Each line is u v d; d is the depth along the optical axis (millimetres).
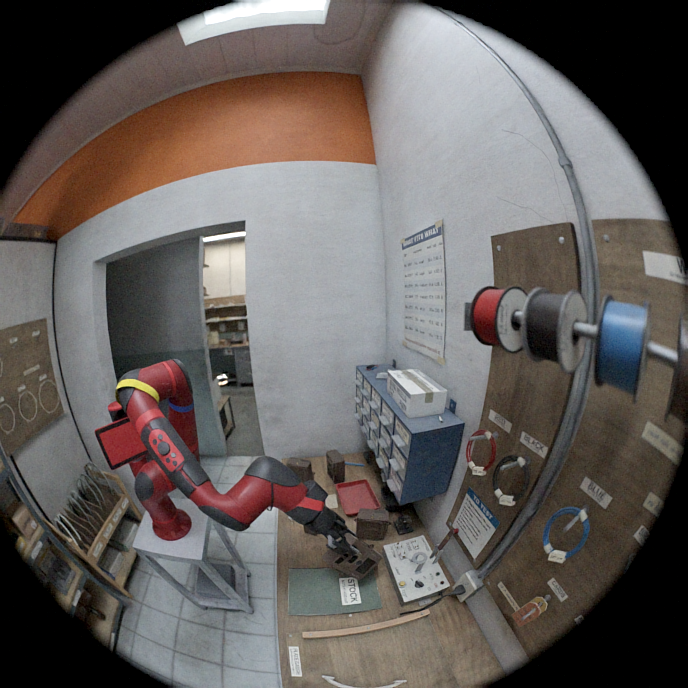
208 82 633
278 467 473
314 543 703
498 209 356
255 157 903
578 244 190
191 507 876
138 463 626
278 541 705
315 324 1142
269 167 929
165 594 723
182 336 2245
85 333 963
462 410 587
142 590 655
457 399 613
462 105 285
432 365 755
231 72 610
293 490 462
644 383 84
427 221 664
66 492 715
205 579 846
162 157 797
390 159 809
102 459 1157
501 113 197
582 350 182
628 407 111
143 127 668
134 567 828
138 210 866
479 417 511
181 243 2021
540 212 249
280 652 241
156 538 627
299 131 885
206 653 350
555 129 105
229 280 4978
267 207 985
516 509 307
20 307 488
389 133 736
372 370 1058
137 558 930
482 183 372
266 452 1265
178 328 2220
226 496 415
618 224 86
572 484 190
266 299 1089
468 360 560
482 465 450
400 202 824
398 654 213
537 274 285
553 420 264
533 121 139
